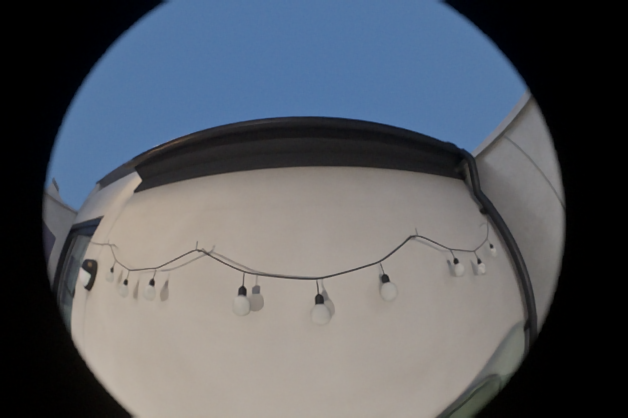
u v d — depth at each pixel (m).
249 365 0.218
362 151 0.765
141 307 0.246
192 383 0.152
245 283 0.347
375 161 0.727
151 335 0.202
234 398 0.153
